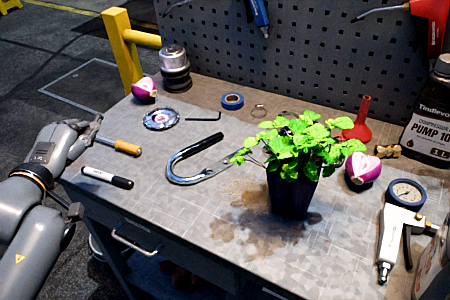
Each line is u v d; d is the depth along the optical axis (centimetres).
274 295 99.3
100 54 309.2
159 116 89.9
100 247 103.9
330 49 79.6
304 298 53.2
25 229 44.5
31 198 47.9
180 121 88.4
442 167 72.1
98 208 79.1
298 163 54.6
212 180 72.5
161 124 86.3
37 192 50.0
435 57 67.3
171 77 95.0
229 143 81.1
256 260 58.3
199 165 76.1
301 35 81.0
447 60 60.5
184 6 92.6
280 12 80.0
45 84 274.0
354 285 54.2
